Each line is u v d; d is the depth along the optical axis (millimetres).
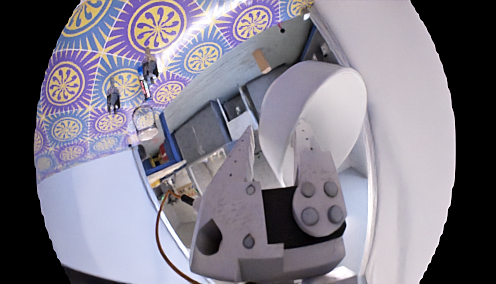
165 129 1106
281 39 1255
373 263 174
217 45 222
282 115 74
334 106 120
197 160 2409
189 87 1453
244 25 193
